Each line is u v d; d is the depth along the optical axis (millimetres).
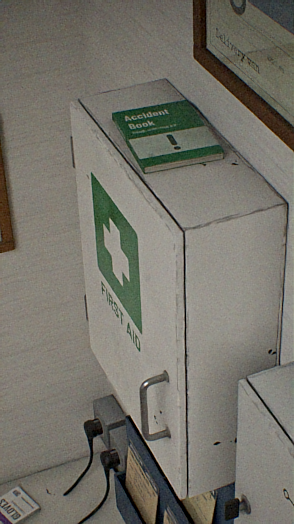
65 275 2134
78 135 1468
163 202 1253
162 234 1241
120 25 1635
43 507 2328
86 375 2313
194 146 1334
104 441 2305
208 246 1232
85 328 2235
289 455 1218
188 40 1397
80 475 2369
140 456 2068
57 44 1837
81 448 2437
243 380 1313
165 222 1223
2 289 2090
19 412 2296
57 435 2382
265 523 1357
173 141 1345
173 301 1269
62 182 2005
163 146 1336
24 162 1947
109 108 1442
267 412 1267
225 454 1461
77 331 2231
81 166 1496
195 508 1887
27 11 1779
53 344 2224
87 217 1540
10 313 2132
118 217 1390
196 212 1234
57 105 1907
